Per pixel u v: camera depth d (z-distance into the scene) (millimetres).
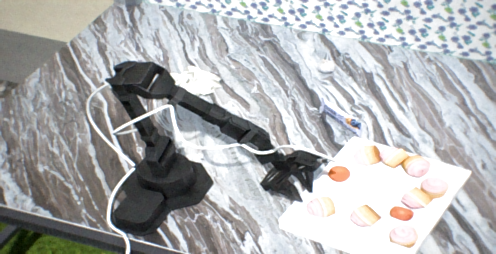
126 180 2074
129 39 2582
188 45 2549
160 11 2705
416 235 1871
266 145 1829
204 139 2202
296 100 2324
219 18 2664
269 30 2604
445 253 1878
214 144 2186
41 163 2143
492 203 1996
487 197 2012
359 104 2303
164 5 2729
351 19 2493
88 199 2037
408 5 2378
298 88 2367
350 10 2467
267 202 2014
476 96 2319
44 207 2020
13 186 2080
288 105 2307
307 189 1947
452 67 2427
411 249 1858
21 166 2136
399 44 2504
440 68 2425
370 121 2245
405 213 1914
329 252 1887
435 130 2210
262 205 2007
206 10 2678
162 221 1967
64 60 2500
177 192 2012
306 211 1983
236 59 2486
